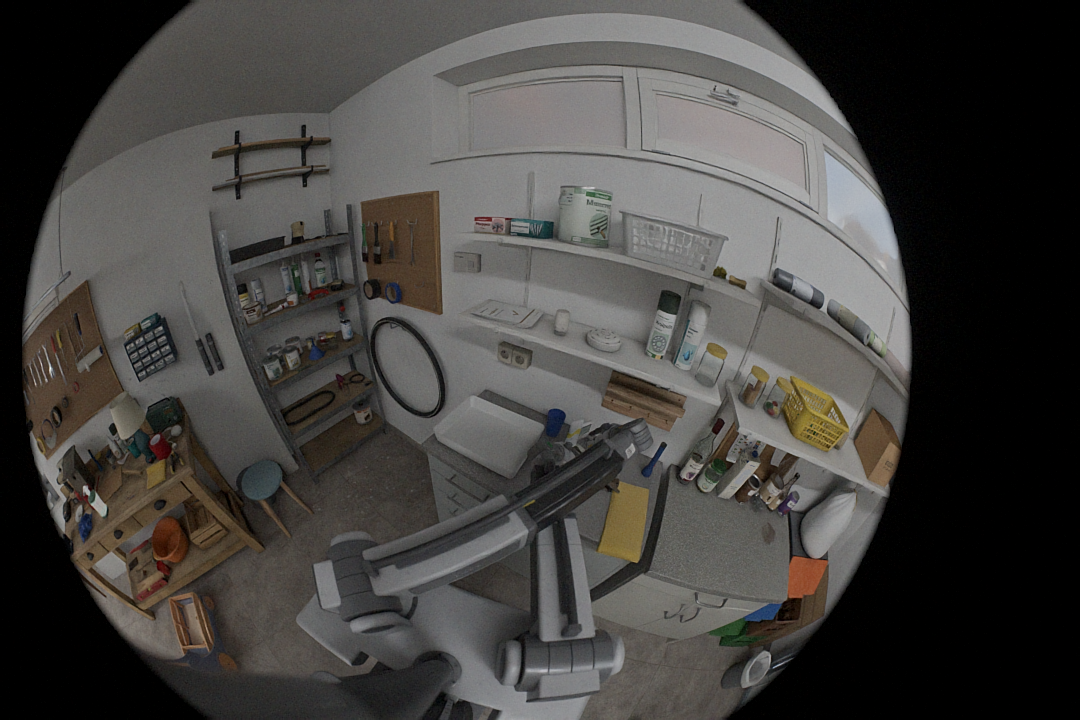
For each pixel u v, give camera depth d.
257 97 0.668
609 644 0.188
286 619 0.804
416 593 0.322
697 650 0.447
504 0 0.334
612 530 0.661
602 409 0.981
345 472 1.860
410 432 2.077
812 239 0.257
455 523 0.383
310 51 0.484
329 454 1.859
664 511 0.672
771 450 0.517
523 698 0.194
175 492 0.675
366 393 1.947
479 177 0.900
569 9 0.325
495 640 0.315
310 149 1.259
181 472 0.696
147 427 0.801
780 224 0.334
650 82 0.465
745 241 0.445
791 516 0.398
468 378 1.393
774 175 0.337
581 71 0.588
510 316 0.906
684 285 0.631
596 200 0.570
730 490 0.606
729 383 0.587
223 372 1.279
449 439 0.974
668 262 0.494
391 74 0.851
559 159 0.703
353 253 1.512
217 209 0.955
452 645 0.306
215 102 0.496
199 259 0.919
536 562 0.376
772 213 0.342
